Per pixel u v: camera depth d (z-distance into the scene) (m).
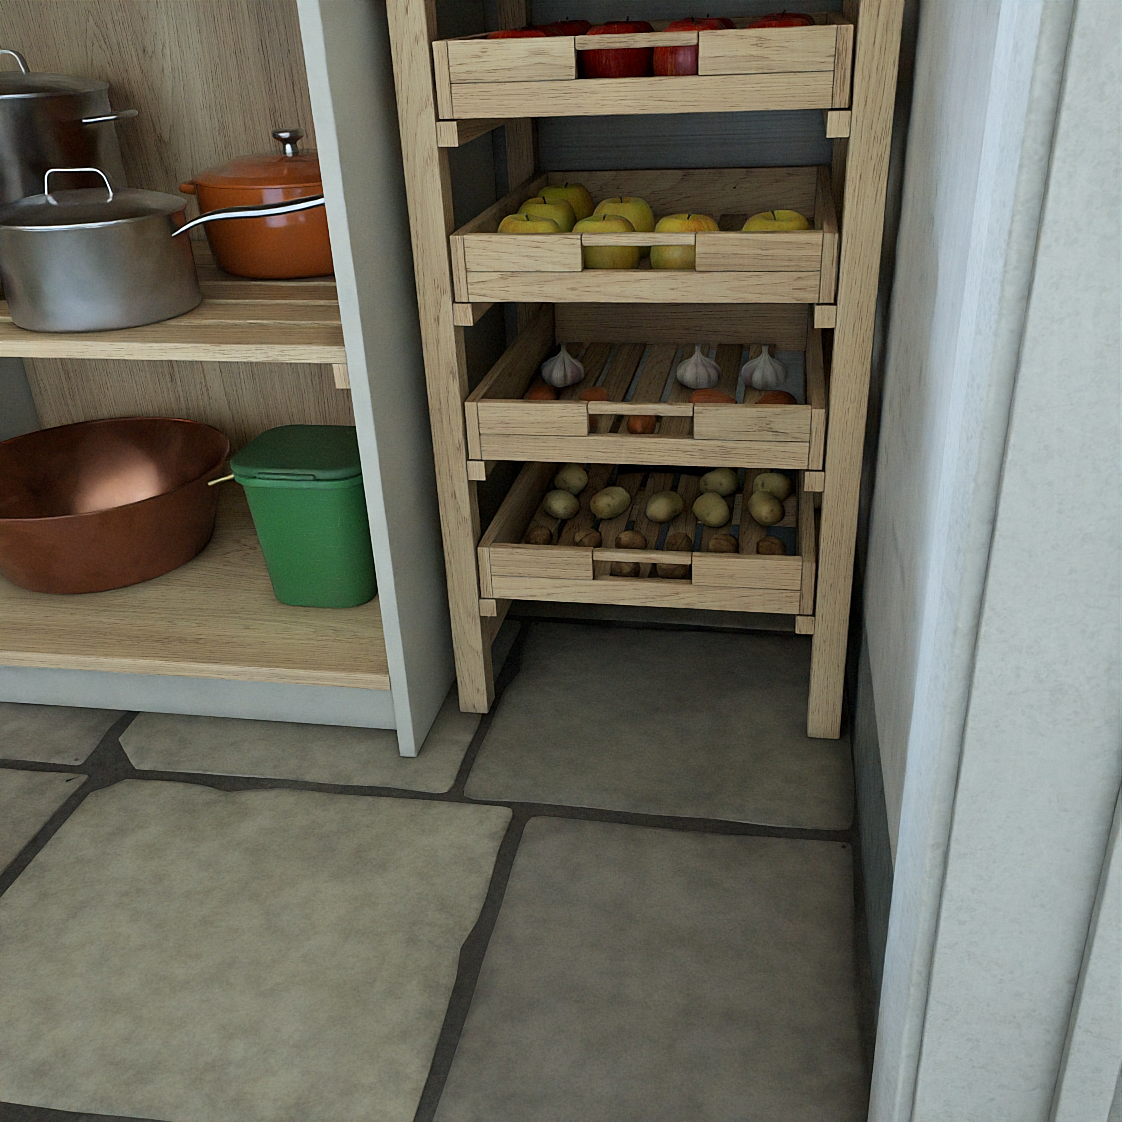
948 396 0.678
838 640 1.217
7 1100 0.906
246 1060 0.925
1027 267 0.469
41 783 1.266
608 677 1.416
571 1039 0.929
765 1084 0.884
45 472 1.612
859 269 1.038
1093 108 0.432
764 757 1.255
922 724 0.607
